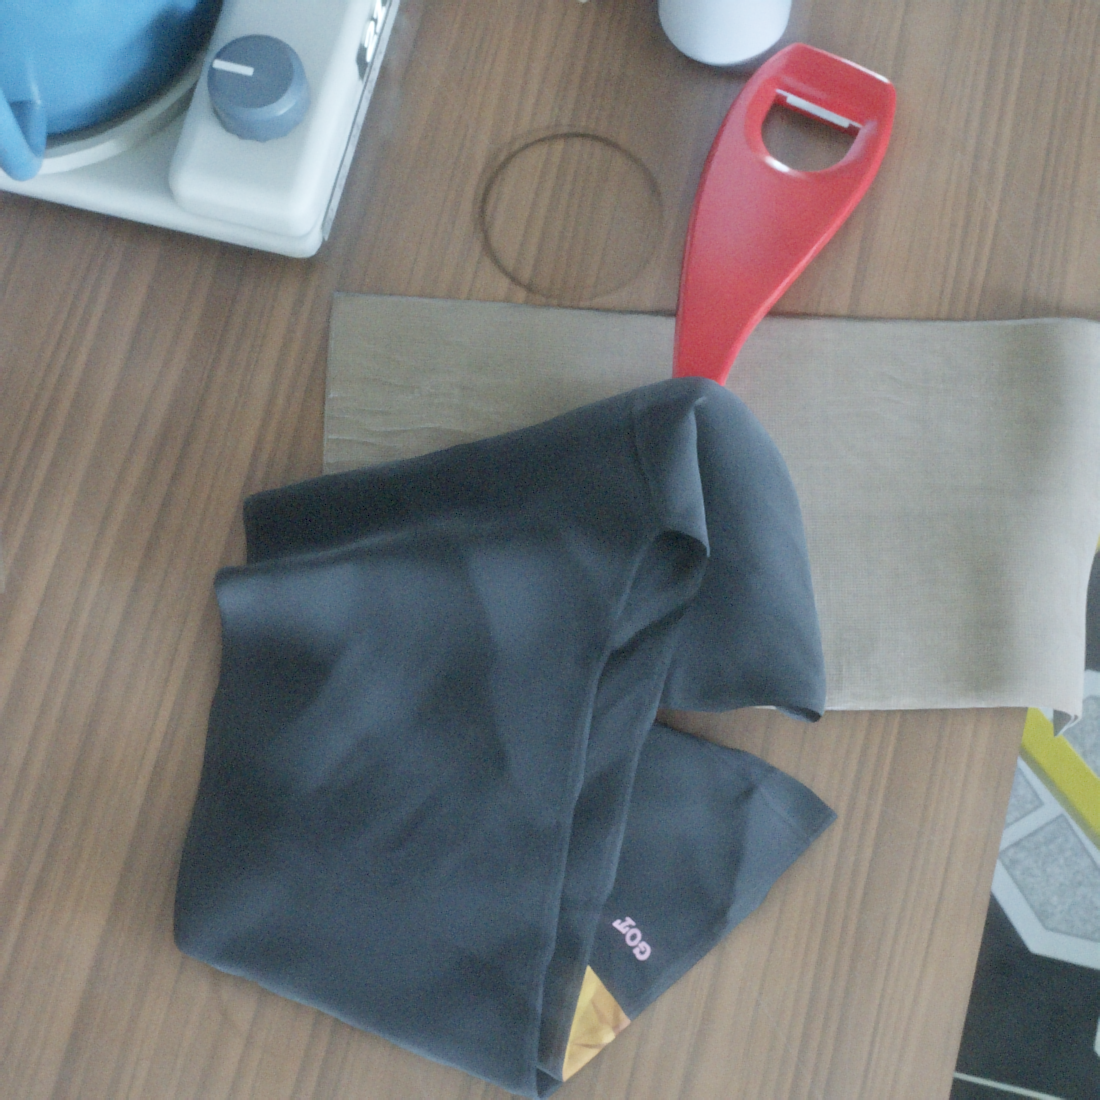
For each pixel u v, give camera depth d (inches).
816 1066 31.25
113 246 34.54
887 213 34.58
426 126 35.03
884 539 33.13
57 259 34.49
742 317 33.33
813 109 34.59
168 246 34.54
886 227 34.52
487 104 35.08
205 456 33.65
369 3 33.56
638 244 34.45
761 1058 31.28
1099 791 62.71
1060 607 32.72
